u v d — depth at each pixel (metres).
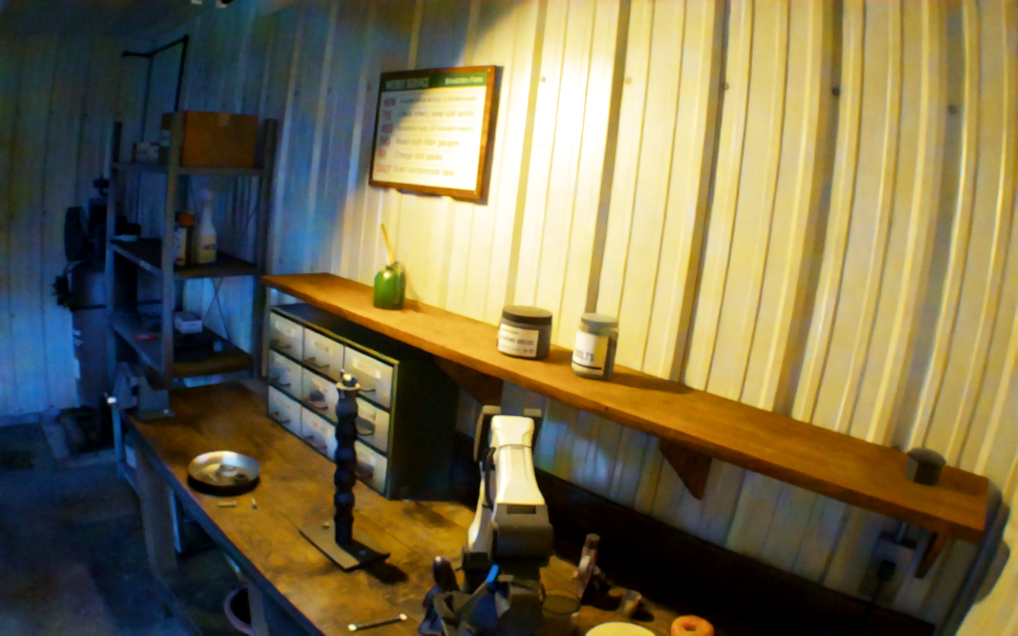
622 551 1.364
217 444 1.727
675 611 1.206
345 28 1.990
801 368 1.117
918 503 0.760
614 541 1.378
